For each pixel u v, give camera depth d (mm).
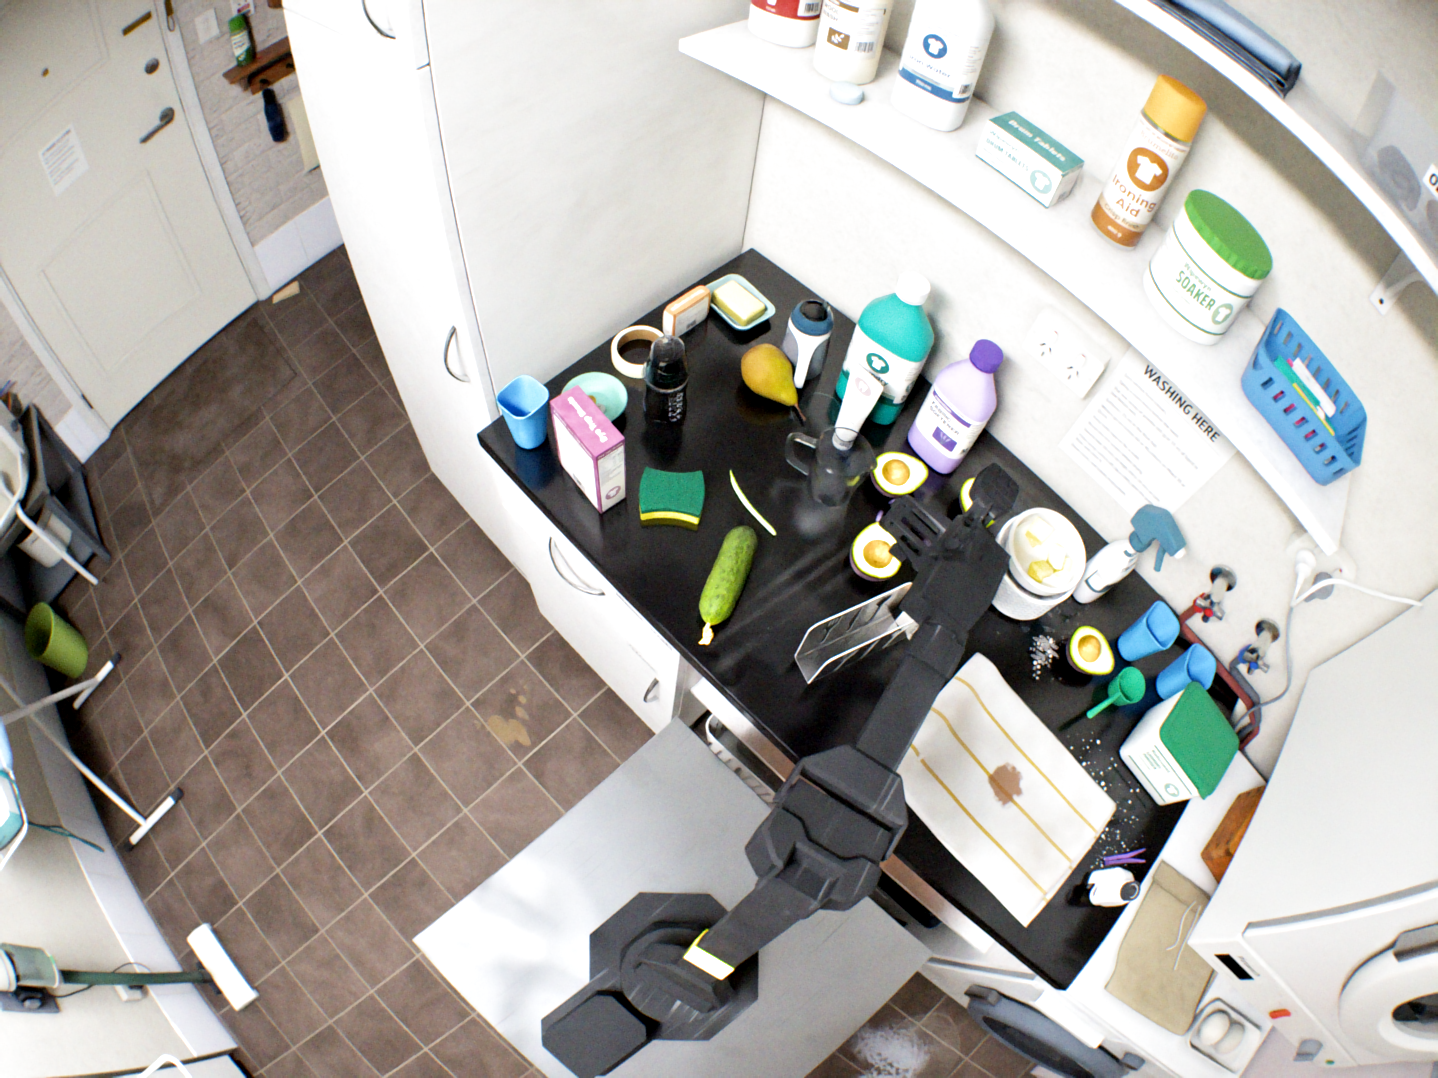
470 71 634
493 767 1718
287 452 2062
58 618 1508
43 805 1130
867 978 785
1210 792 788
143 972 1065
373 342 2275
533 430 1042
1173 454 896
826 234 1168
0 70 673
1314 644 820
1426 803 360
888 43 812
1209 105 538
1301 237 543
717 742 1510
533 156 805
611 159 912
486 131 719
